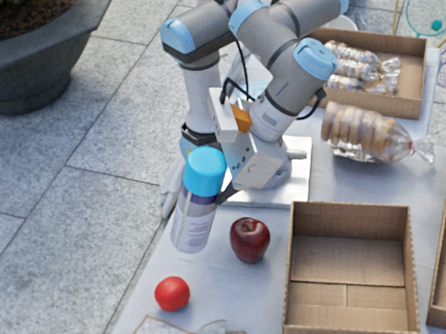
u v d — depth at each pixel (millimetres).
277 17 990
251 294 1295
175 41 1145
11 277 2253
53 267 2279
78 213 2442
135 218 2421
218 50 1199
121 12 3337
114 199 2486
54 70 2609
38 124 2775
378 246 1359
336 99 1809
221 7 1175
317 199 1459
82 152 2658
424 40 1943
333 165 1528
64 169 2596
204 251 1367
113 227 2394
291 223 1274
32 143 2698
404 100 1764
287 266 1205
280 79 974
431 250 1361
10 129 2757
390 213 1315
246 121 1007
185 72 1205
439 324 1229
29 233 2382
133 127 2754
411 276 1212
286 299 1175
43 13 2590
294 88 965
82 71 3014
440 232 1353
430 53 2005
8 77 2505
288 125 1012
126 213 2438
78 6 2542
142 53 3105
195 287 1308
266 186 1453
